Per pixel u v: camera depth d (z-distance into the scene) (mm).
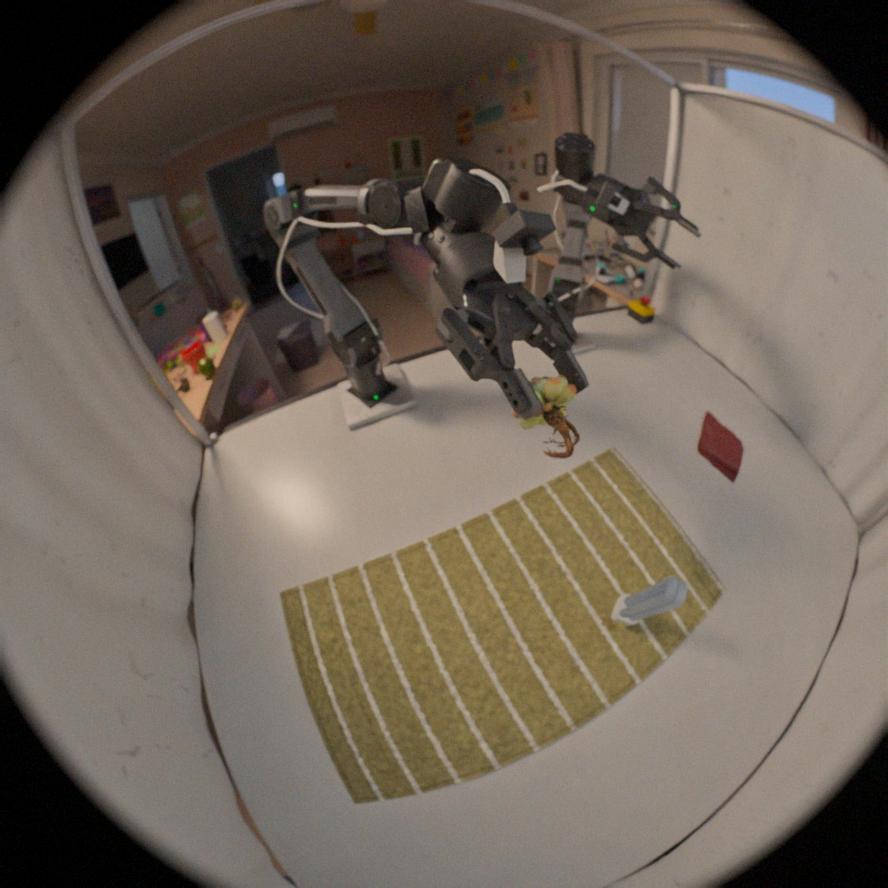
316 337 2372
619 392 590
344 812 135
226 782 113
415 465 493
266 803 113
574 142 249
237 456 524
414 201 228
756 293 472
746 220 384
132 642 148
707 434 481
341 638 309
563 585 347
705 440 473
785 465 419
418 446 519
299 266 408
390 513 436
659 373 634
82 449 172
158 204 1374
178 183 1416
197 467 491
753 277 457
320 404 610
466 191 194
